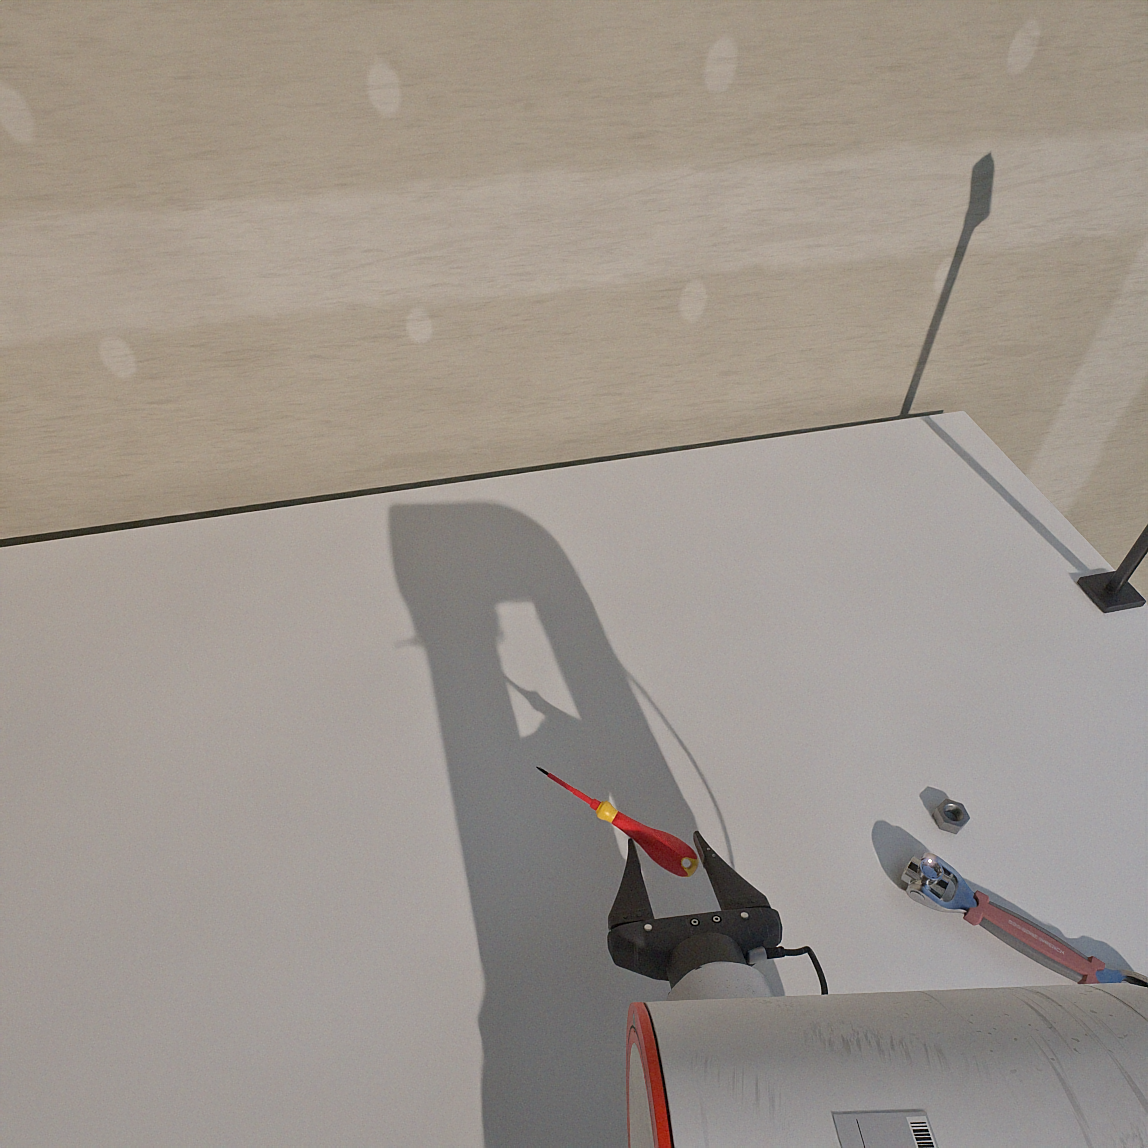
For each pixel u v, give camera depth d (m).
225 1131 0.722
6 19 0.867
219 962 0.820
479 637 1.103
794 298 1.281
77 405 1.182
